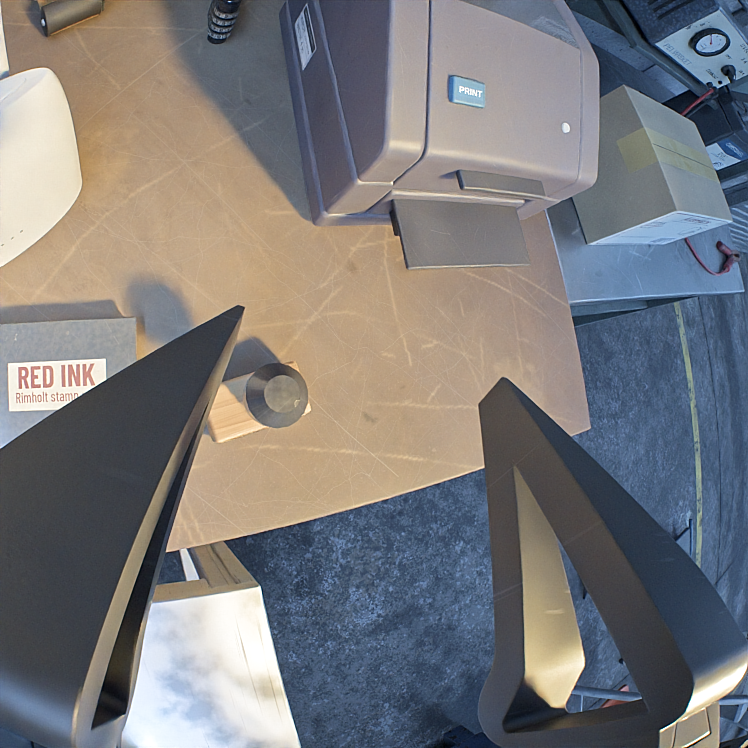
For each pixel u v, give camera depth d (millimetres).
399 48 233
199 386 63
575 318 1369
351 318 374
